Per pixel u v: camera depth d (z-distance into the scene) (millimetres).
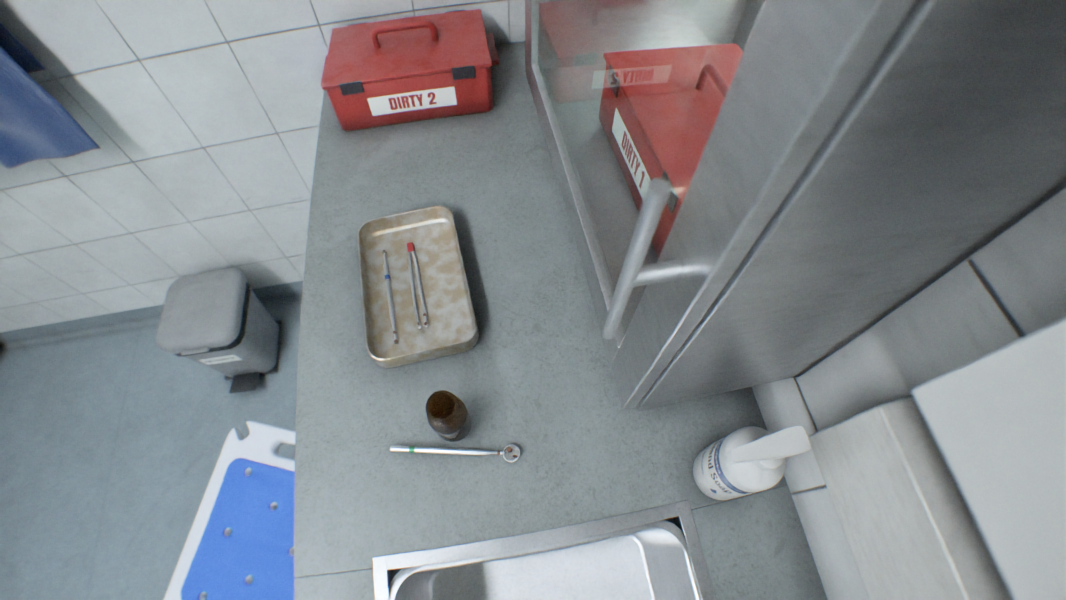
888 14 117
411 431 577
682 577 511
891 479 318
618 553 670
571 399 595
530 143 822
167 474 1389
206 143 1053
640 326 380
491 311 658
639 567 659
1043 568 154
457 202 756
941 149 172
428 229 725
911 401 326
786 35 152
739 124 193
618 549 673
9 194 1036
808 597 473
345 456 561
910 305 332
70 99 872
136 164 1055
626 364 439
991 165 188
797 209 196
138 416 1484
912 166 180
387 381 609
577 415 585
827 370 442
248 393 1528
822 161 169
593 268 514
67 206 1114
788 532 508
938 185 197
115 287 1452
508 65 942
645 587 645
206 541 907
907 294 326
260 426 1022
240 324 1308
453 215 743
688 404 589
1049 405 149
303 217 1352
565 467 553
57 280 1358
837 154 166
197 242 1349
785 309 303
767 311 300
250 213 1291
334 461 558
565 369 615
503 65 942
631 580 651
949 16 116
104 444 1433
